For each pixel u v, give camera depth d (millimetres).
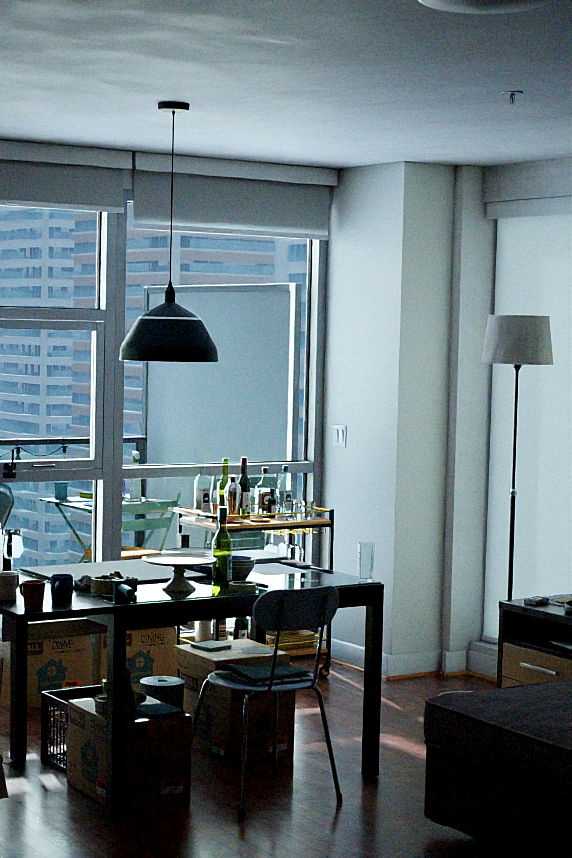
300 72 5320
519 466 8079
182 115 6461
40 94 5951
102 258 7891
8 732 6885
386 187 8108
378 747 6322
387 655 8149
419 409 8132
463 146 7304
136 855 5313
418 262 8068
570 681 5838
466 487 8242
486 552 8300
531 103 5900
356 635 8390
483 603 8355
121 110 6349
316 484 8620
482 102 5906
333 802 5970
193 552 6762
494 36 4593
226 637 8377
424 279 8095
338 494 8508
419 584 8206
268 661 6621
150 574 6283
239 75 5411
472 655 8279
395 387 8072
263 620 5720
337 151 7629
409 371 8082
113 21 4497
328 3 4186
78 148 7616
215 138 7217
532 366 7989
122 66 5274
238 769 6392
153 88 5747
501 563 8202
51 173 7603
